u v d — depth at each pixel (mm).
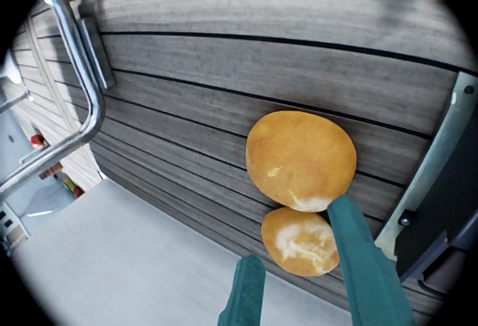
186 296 425
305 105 191
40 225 1458
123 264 478
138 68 282
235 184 315
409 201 183
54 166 1029
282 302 409
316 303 402
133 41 258
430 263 149
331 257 233
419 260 144
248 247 410
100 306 405
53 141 865
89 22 265
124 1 228
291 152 164
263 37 176
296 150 163
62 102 525
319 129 162
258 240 376
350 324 367
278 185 176
